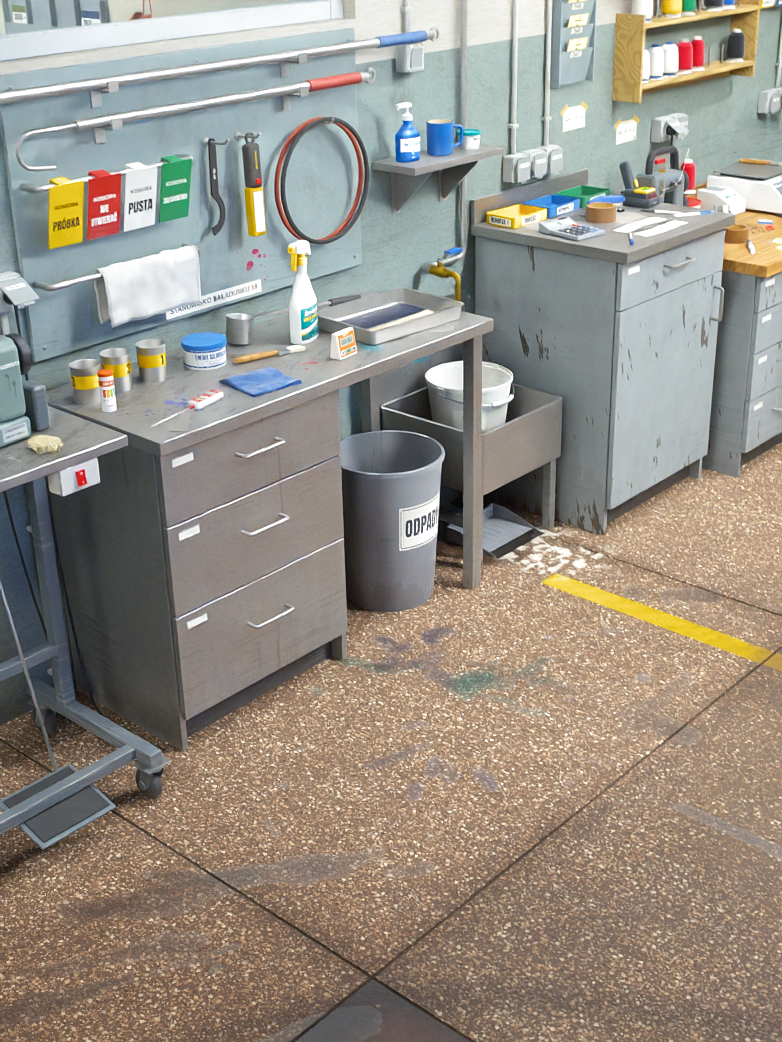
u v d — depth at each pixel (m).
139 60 3.374
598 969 2.791
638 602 4.166
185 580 3.323
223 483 3.330
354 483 3.964
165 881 3.059
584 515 4.609
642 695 3.702
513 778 3.378
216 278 3.747
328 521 3.656
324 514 3.636
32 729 3.612
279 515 3.504
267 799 3.321
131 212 3.406
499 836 3.178
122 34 3.391
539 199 4.688
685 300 4.527
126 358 3.396
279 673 3.768
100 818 3.267
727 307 4.785
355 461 4.213
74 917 2.960
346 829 3.212
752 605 4.138
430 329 3.833
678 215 4.545
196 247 3.585
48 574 3.298
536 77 4.567
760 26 5.545
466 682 3.778
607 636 3.987
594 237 4.323
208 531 3.336
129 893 3.026
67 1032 2.667
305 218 3.934
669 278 4.414
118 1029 2.671
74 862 3.124
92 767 3.213
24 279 3.300
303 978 2.784
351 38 3.878
